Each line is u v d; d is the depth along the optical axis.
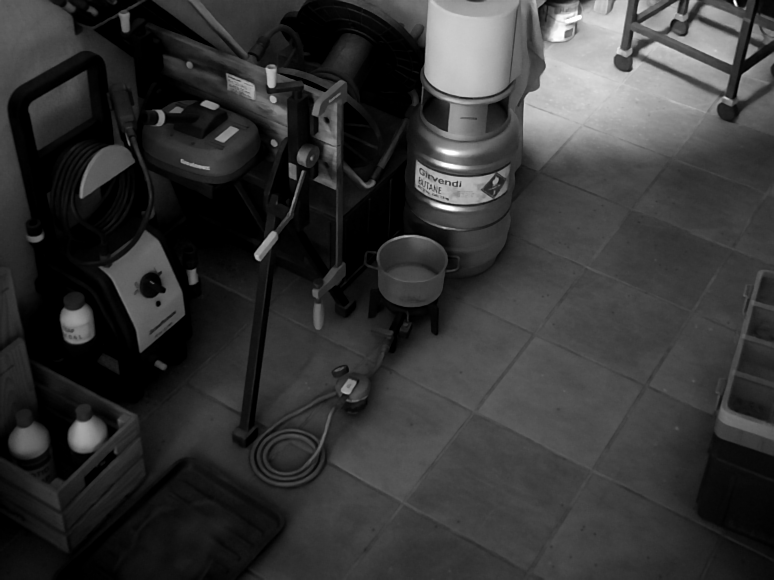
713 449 2.536
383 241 3.346
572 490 2.712
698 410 2.940
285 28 2.974
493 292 3.246
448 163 3.033
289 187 2.725
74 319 2.601
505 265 3.342
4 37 2.578
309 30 3.203
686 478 2.761
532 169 3.731
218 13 3.233
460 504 2.660
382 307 3.170
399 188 3.317
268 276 2.705
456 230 3.152
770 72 4.315
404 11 3.328
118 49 2.918
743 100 4.144
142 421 2.800
